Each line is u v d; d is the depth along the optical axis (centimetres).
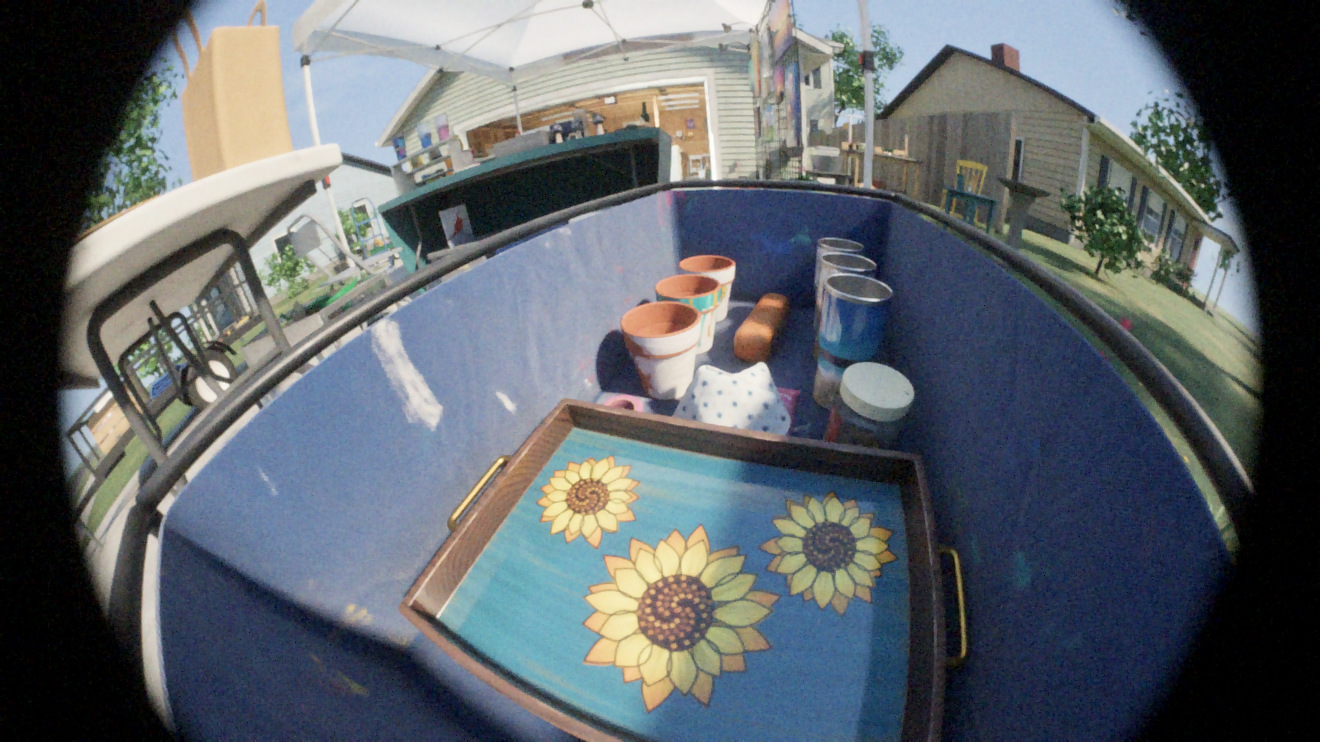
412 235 186.1
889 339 51.4
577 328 44.1
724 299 64.9
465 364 28.1
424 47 147.6
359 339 18.2
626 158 199.6
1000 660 9.5
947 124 341.0
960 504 21.4
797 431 41.5
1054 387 12.0
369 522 19.3
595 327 48.2
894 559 21.2
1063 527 9.1
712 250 70.0
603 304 49.2
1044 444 12.4
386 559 20.5
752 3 176.8
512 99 459.7
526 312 34.7
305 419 14.7
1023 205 145.9
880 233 54.0
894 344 48.4
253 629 6.5
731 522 26.8
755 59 207.4
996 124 239.1
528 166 198.1
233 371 127.1
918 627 15.4
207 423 8.4
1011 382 16.9
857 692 14.0
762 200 59.8
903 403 27.0
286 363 13.6
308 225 81.6
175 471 5.9
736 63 401.8
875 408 27.6
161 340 66.5
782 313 57.7
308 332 46.6
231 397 10.1
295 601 12.1
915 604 17.1
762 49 177.9
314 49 64.5
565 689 16.5
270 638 7.4
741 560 23.9
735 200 61.8
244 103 13.3
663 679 17.1
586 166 204.5
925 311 35.7
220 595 5.8
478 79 429.8
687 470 31.9
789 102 151.0
